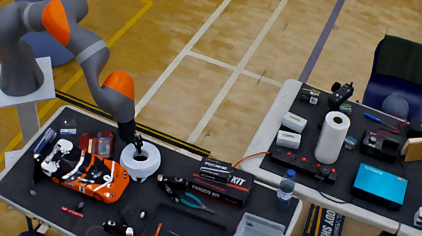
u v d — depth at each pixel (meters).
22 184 2.187
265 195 2.257
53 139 2.375
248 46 4.215
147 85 3.802
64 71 3.844
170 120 3.576
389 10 4.833
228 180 2.220
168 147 2.412
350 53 4.274
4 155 3.239
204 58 4.063
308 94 2.654
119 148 2.378
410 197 2.298
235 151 3.427
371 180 2.282
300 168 2.338
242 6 4.620
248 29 4.380
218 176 2.178
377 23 4.643
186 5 4.563
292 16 4.578
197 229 2.104
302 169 2.337
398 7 4.895
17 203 2.115
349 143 2.476
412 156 2.443
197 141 3.462
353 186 2.254
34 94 2.575
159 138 3.449
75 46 2.087
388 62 3.170
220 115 3.646
